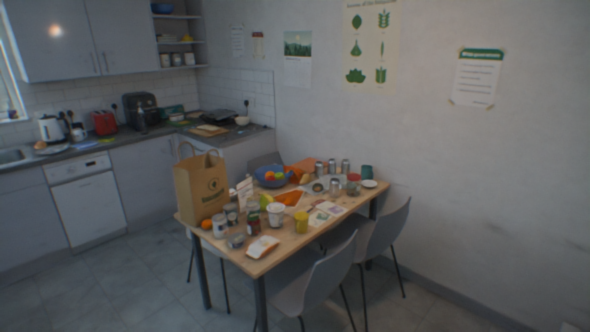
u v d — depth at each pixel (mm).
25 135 2583
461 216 1897
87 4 2423
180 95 3484
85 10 2423
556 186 1521
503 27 1486
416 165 2007
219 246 1521
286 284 1670
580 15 1292
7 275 2300
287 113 2700
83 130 2606
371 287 2234
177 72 3395
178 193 1666
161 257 2587
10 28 2154
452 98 1737
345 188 2062
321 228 1648
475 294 1978
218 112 3046
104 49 2582
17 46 2189
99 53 2563
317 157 2603
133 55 2754
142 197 2851
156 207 2975
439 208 1982
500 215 1740
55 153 2332
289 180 2099
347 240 2021
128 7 2633
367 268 2385
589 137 1384
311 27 2264
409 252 2238
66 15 2346
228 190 1805
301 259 1841
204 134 2656
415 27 1766
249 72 2884
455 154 1816
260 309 1514
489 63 1567
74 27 2400
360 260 1805
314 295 1386
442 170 1898
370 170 2136
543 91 1451
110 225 2708
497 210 1744
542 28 1389
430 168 1947
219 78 3248
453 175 1860
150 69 2888
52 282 2333
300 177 2142
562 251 1581
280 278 1709
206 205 1667
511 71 1515
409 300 2116
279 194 2007
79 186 2458
